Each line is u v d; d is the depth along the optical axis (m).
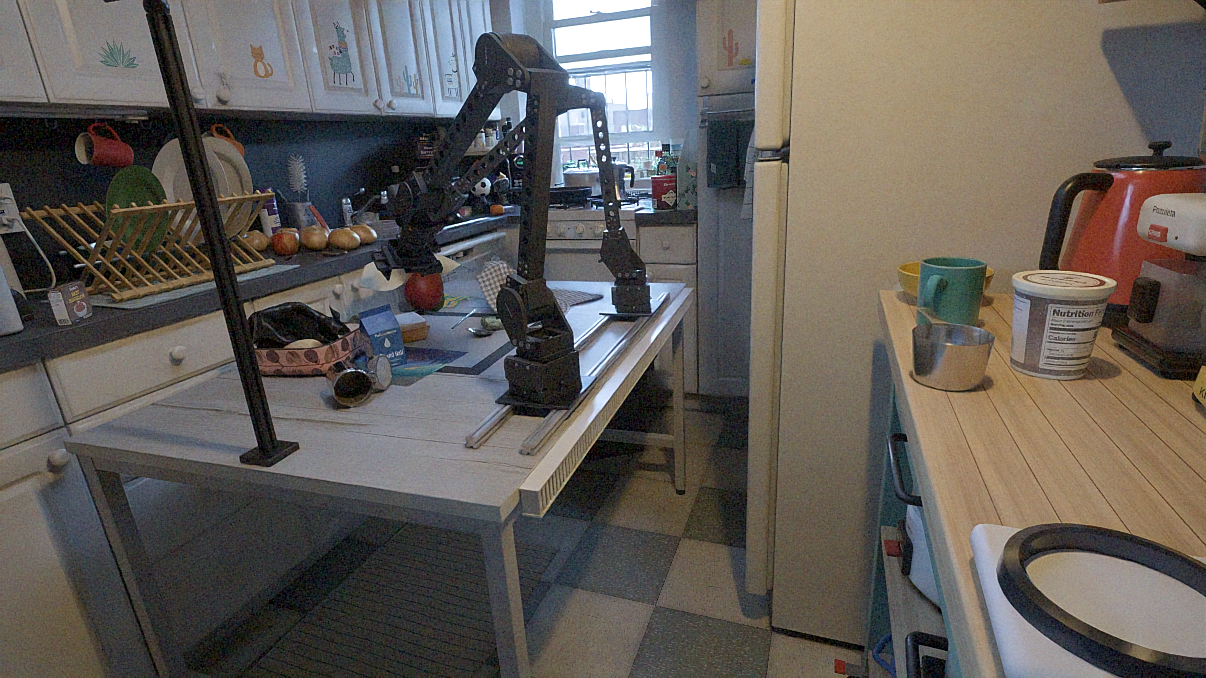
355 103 2.187
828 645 1.455
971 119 1.023
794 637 1.484
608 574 1.738
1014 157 1.019
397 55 2.380
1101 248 0.827
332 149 2.501
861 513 1.310
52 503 1.140
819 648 1.448
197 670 1.488
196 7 1.630
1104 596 0.329
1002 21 0.969
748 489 1.392
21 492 1.092
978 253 1.081
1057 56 0.959
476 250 2.424
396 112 2.395
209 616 1.449
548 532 1.943
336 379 1.077
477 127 1.034
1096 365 0.705
